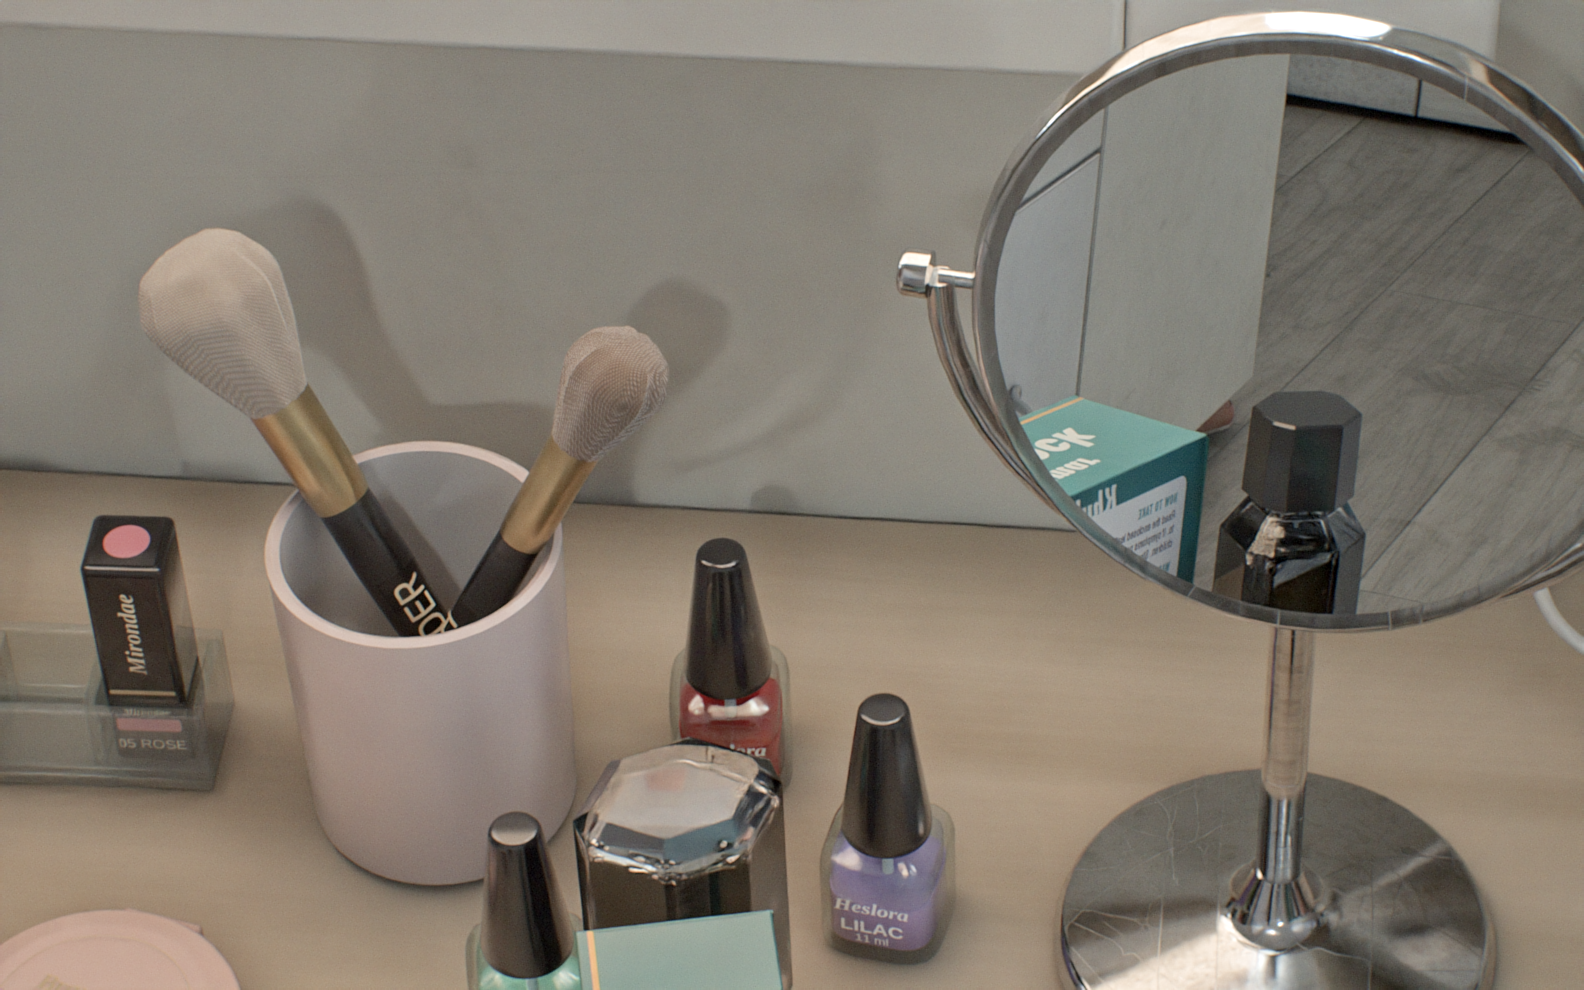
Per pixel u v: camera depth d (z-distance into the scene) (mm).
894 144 1141
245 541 1230
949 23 1065
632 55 1131
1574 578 1201
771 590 1208
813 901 1126
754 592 1116
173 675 1139
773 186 1155
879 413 1207
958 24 1065
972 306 979
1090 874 1116
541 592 1080
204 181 1178
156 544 1120
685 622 1200
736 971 970
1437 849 1118
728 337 1194
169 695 1144
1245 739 1162
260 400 1079
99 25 1098
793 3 1067
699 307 1188
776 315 1187
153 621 1125
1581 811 1139
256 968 1115
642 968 972
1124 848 1120
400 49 1138
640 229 1171
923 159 1143
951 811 1147
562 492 1072
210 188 1180
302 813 1154
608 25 1078
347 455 1096
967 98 1127
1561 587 1199
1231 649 1186
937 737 1166
